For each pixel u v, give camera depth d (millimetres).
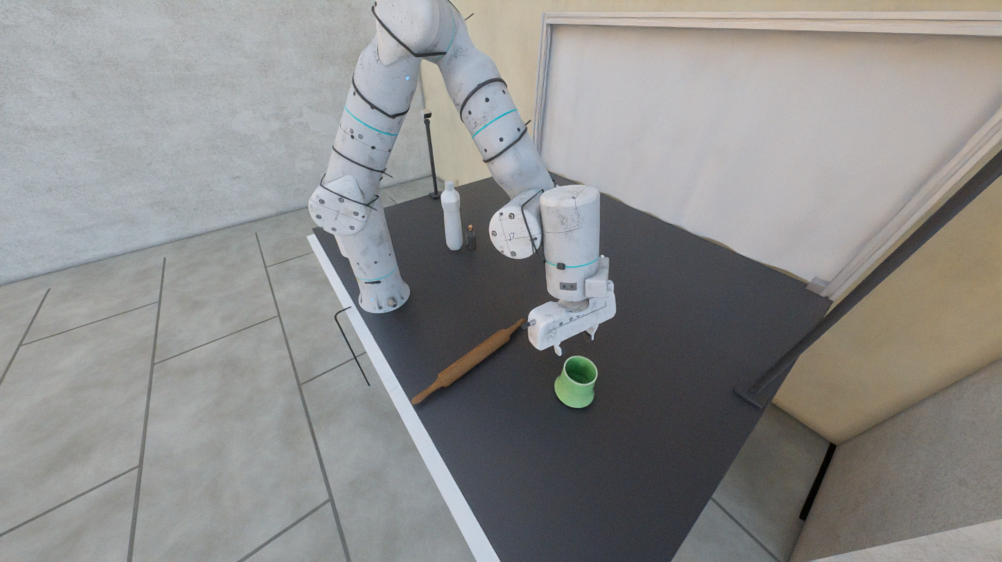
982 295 904
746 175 1100
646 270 1112
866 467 1077
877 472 1011
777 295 1019
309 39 2371
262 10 2148
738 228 1187
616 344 855
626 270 1110
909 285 1009
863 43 793
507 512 560
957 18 657
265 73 2322
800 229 1040
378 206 793
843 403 1279
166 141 2197
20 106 1778
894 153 825
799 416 1435
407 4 454
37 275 2158
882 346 1117
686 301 991
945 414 943
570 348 843
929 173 790
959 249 905
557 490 588
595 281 520
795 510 1176
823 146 920
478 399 726
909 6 820
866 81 815
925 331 1020
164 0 1885
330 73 2557
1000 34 628
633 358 821
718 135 1121
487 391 742
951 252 918
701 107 1125
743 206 1148
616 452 641
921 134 779
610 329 897
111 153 2073
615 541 531
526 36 1832
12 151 1839
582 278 530
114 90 1947
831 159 918
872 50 787
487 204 1490
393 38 478
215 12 2028
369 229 788
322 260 1135
